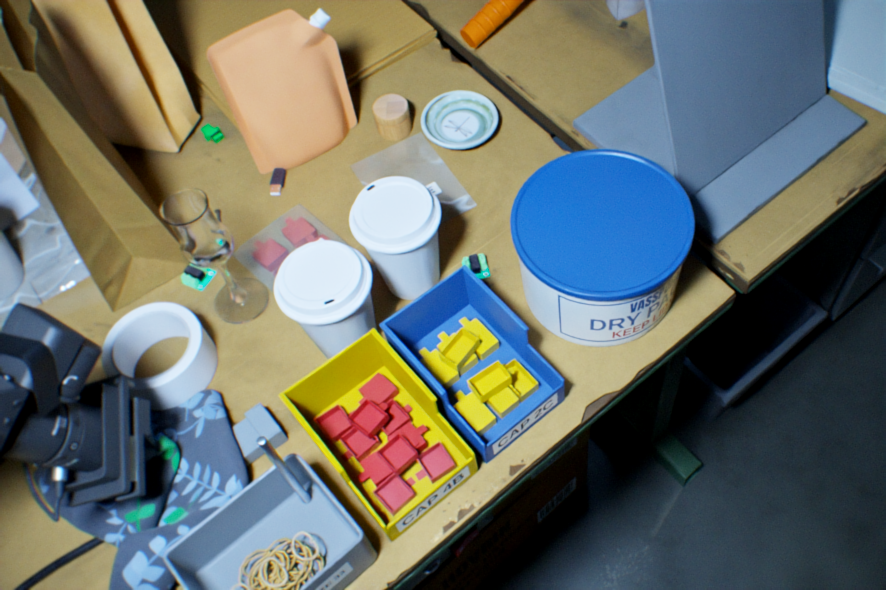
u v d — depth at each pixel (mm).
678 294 950
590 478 1761
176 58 1163
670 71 895
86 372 688
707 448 1793
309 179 1046
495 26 1152
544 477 1513
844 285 1754
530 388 870
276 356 917
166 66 1011
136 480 745
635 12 1197
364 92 1123
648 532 1701
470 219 1010
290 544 807
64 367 663
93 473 741
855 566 1662
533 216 868
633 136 1060
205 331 908
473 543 1455
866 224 1583
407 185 873
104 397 738
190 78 1142
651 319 899
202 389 893
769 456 1782
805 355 1906
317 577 725
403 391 887
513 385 887
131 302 956
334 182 1043
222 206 1026
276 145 1010
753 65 974
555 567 1668
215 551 794
